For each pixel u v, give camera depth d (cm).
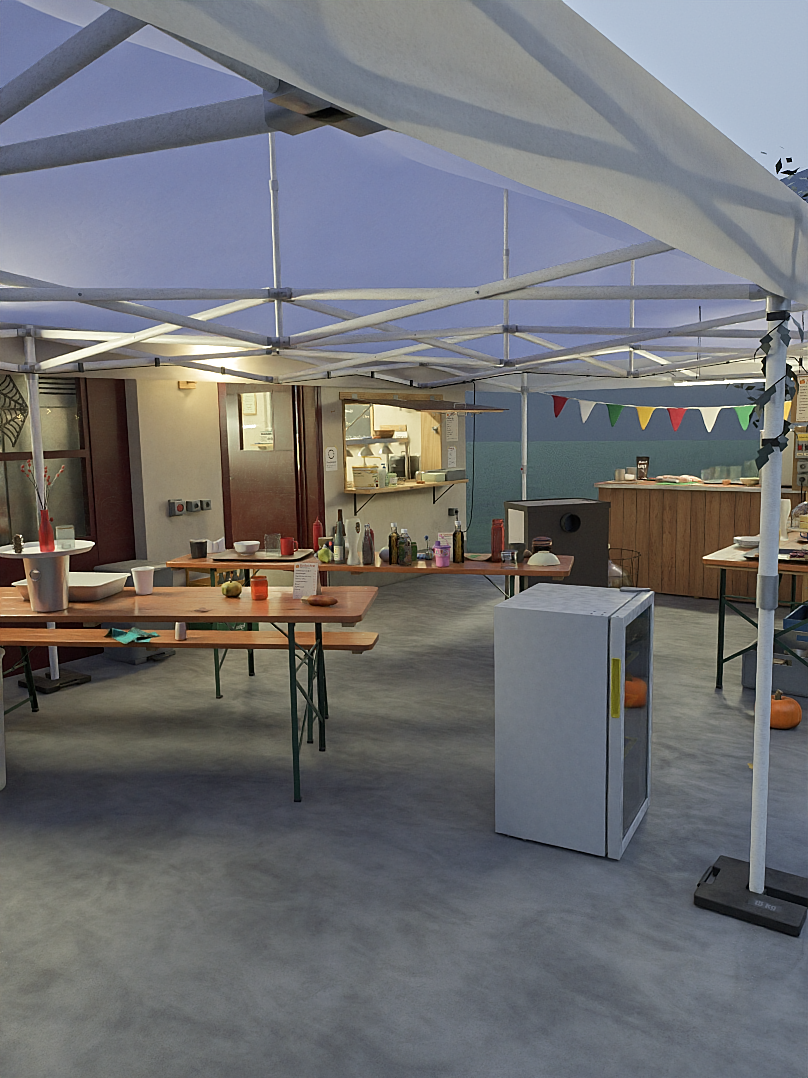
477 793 345.7
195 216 416.0
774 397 243.5
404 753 389.3
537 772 298.4
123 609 346.8
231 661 549.4
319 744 393.6
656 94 153.5
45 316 478.2
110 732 424.8
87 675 511.4
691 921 254.9
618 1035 208.5
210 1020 216.7
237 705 461.8
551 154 123.7
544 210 545.9
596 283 720.5
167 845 308.1
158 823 325.4
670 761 374.1
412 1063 200.7
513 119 115.9
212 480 625.4
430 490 846.1
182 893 276.0
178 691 488.8
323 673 431.7
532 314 733.7
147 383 575.5
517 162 116.5
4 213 361.0
